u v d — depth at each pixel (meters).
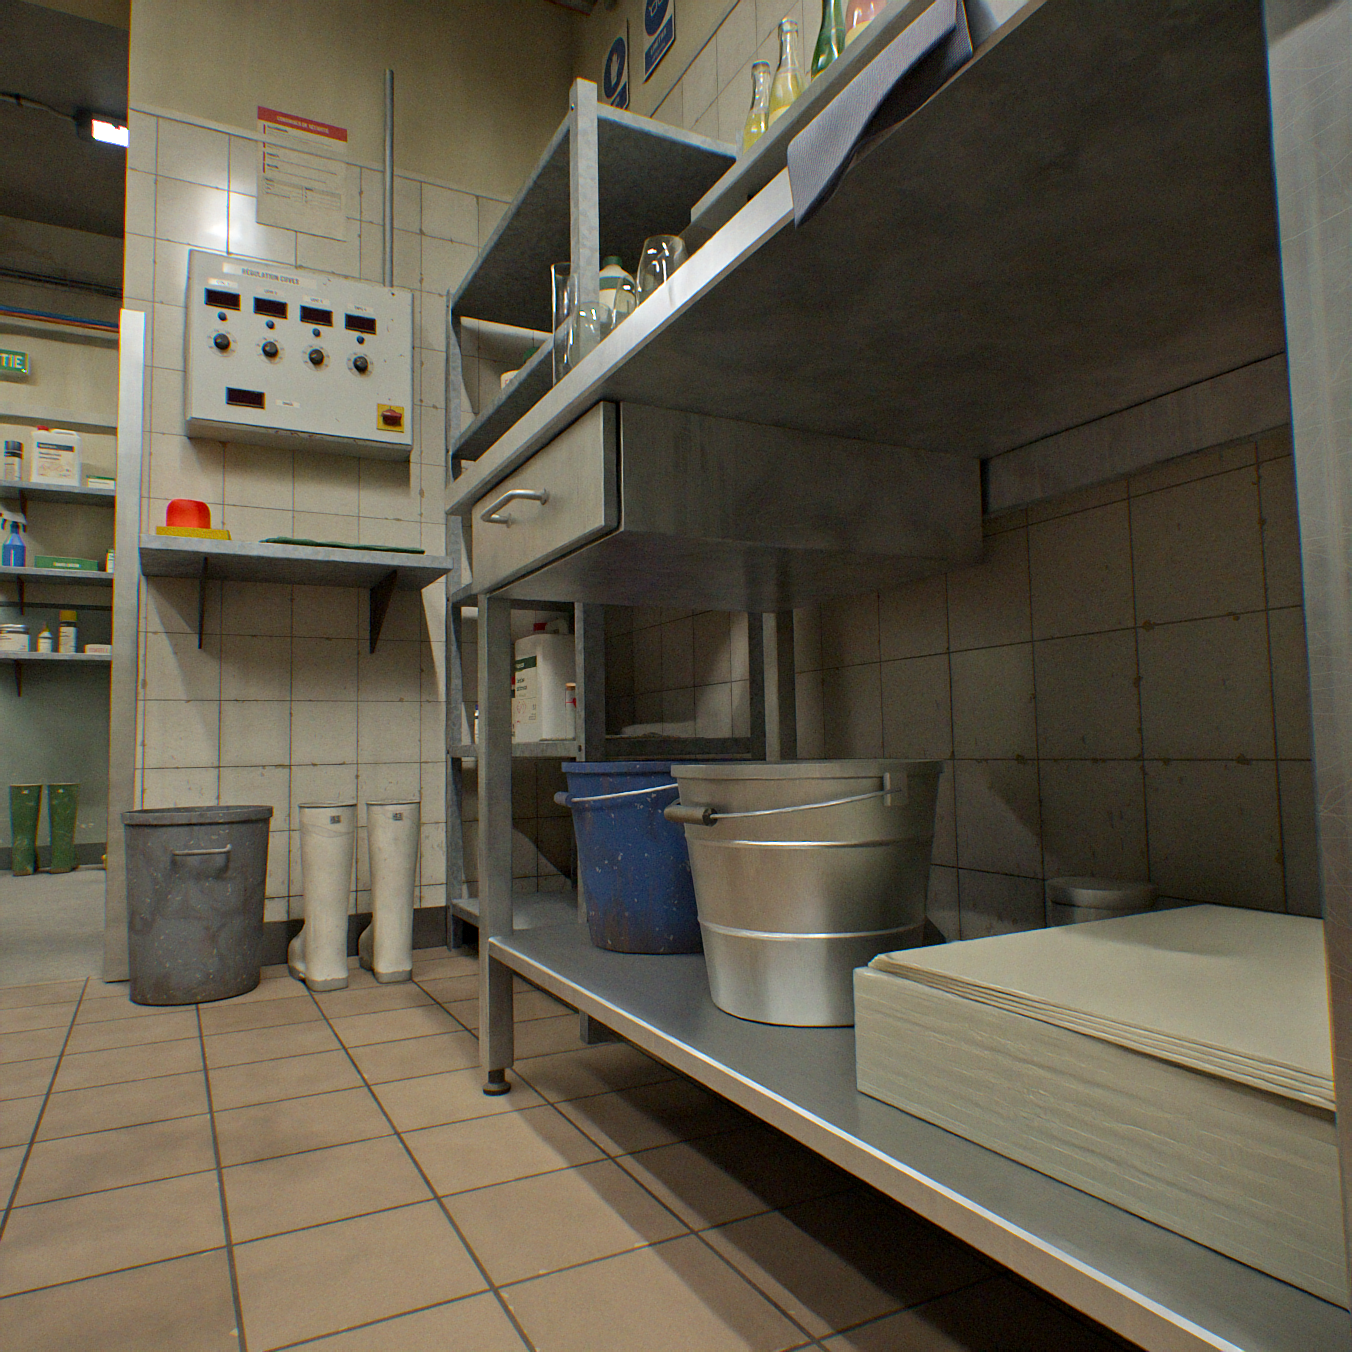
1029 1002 0.605
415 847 2.116
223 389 2.192
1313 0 0.398
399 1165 1.150
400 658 2.453
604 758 1.657
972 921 1.357
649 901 1.241
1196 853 1.065
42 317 4.503
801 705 1.732
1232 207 0.662
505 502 1.151
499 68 2.704
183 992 1.907
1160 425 1.022
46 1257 0.952
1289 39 0.406
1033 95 0.544
